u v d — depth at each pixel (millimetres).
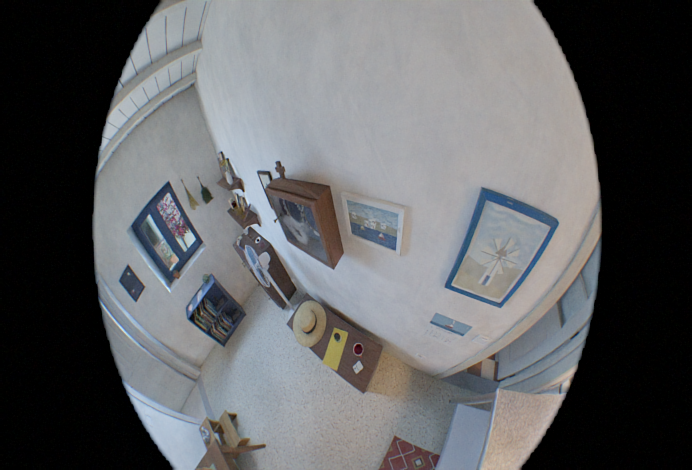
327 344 1216
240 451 560
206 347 1523
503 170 213
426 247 458
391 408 1082
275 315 1984
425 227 423
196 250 1532
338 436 973
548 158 121
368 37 238
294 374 1438
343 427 1031
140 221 725
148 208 821
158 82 387
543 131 111
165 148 840
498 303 348
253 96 533
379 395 1193
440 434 767
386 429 955
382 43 233
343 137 426
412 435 853
